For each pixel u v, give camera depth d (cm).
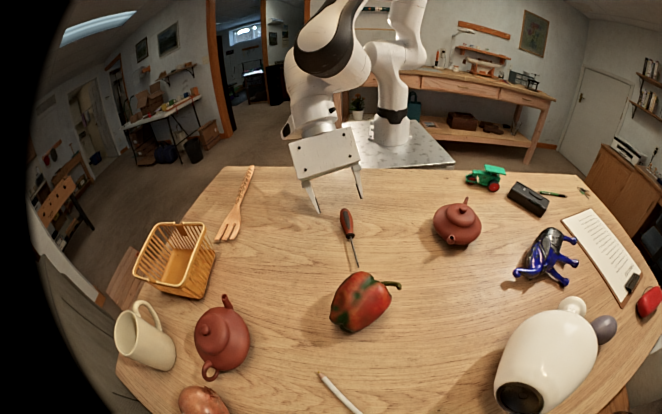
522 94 170.7
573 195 54.2
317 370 19.0
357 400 16.1
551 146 274.5
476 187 55.4
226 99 231.5
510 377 12.0
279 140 237.4
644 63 78.1
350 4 23.8
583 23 152.7
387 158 71.5
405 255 37.0
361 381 18.5
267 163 193.6
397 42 60.4
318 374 18.6
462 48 188.4
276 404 13.2
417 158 72.7
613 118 155.0
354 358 21.3
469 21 178.4
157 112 140.6
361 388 17.7
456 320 26.5
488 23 177.9
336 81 32.8
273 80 335.7
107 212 85.4
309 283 30.6
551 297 27.4
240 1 233.2
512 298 28.7
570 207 49.0
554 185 58.5
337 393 16.2
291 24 392.8
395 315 27.4
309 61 25.2
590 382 10.7
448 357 21.6
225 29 440.0
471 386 17.3
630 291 21.5
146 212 110.0
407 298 29.9
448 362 20.9
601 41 140.7
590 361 8.6
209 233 34.8
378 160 70.1
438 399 16.3
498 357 20.4
